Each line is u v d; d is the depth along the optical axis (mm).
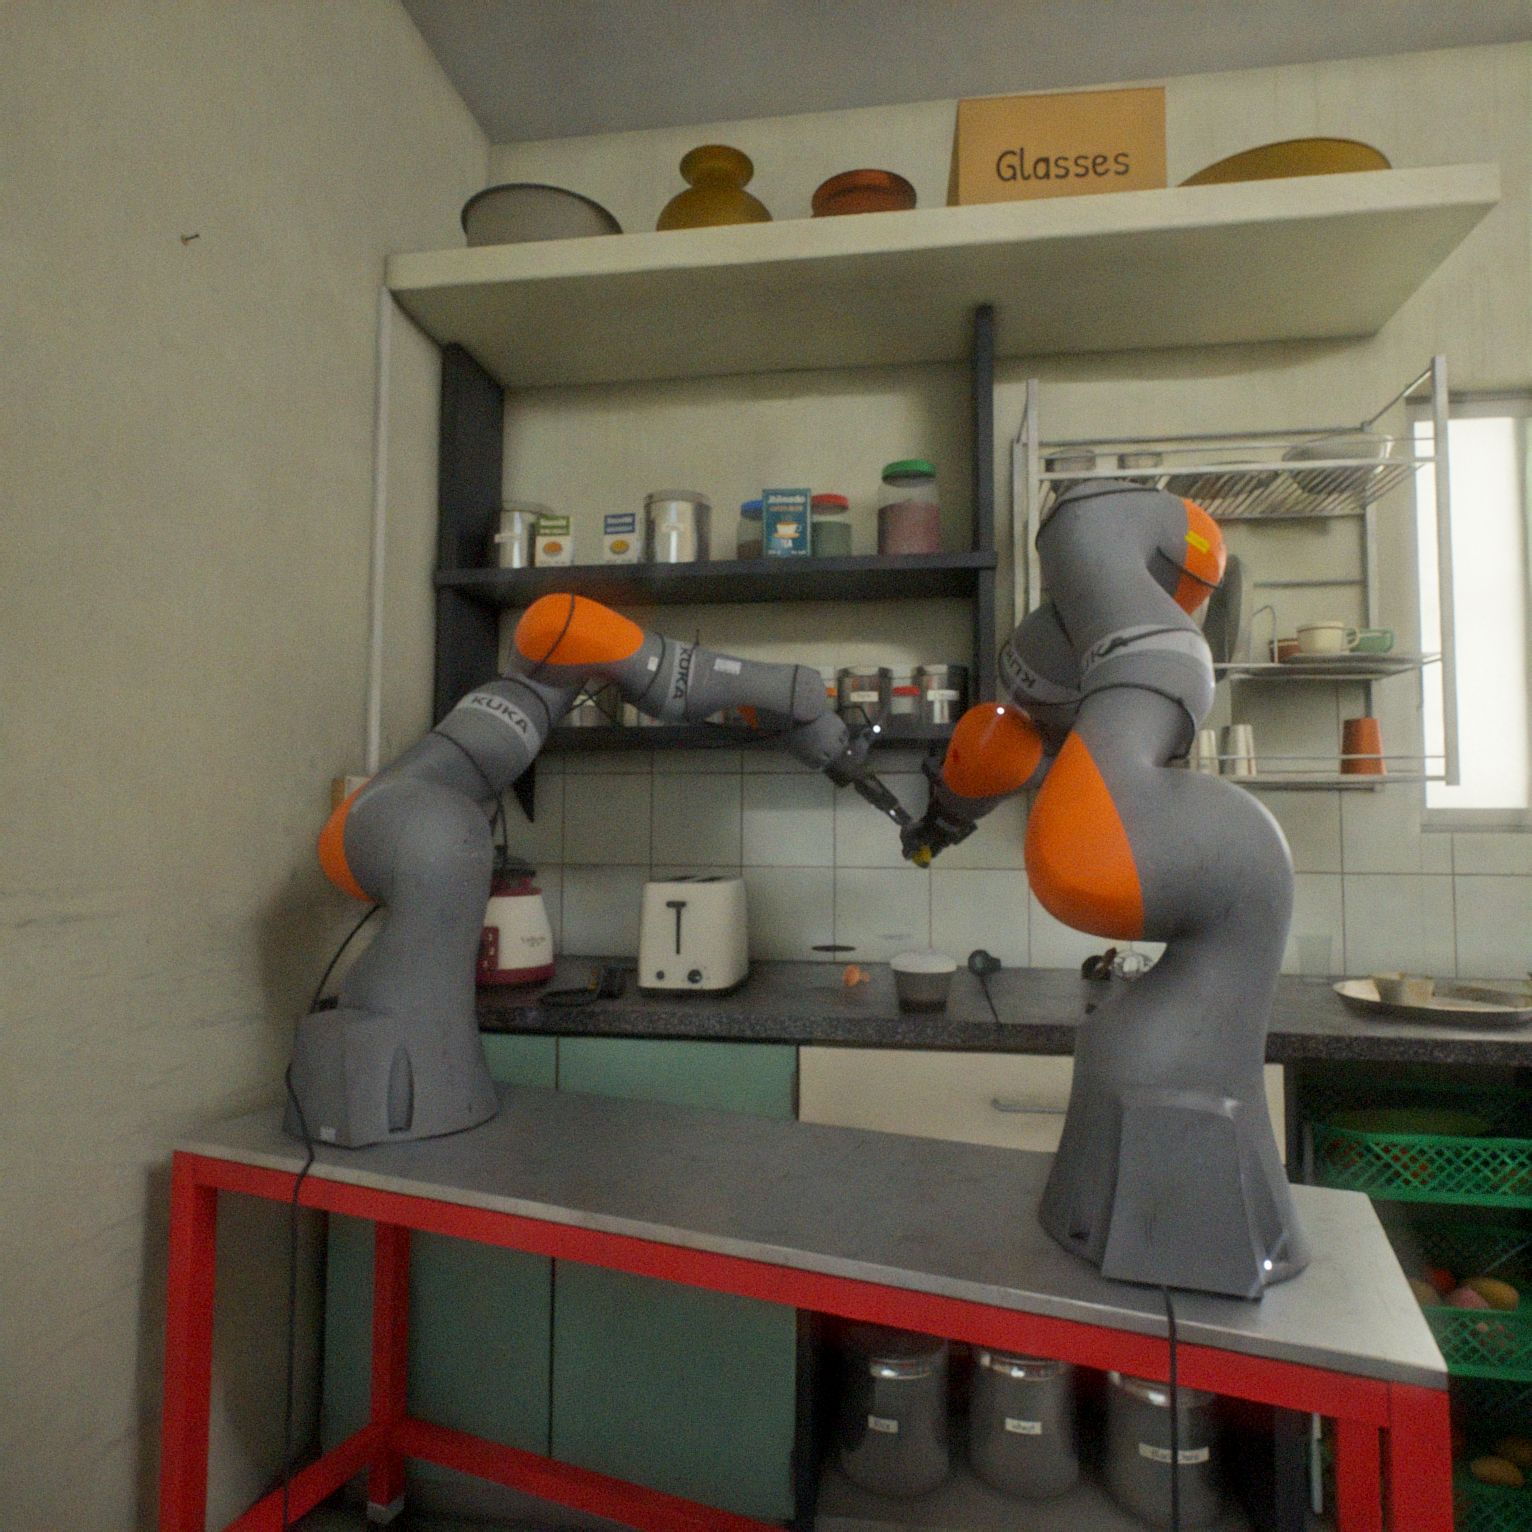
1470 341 2007
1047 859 964
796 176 2237
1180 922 927
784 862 2146
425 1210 1086
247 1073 1492
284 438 1584
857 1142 1231
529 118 2262
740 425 2223
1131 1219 856
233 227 1468
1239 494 1912
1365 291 1862
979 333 1916
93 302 1219
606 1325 1560
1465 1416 1801
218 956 1431
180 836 1358
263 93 1536
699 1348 1537
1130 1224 856
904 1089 1513
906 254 1749
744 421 2222
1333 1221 993
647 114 2247
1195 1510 1507
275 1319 1554
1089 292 1871
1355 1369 745
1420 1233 1927
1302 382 2050
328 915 1697
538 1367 1572
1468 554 2057
